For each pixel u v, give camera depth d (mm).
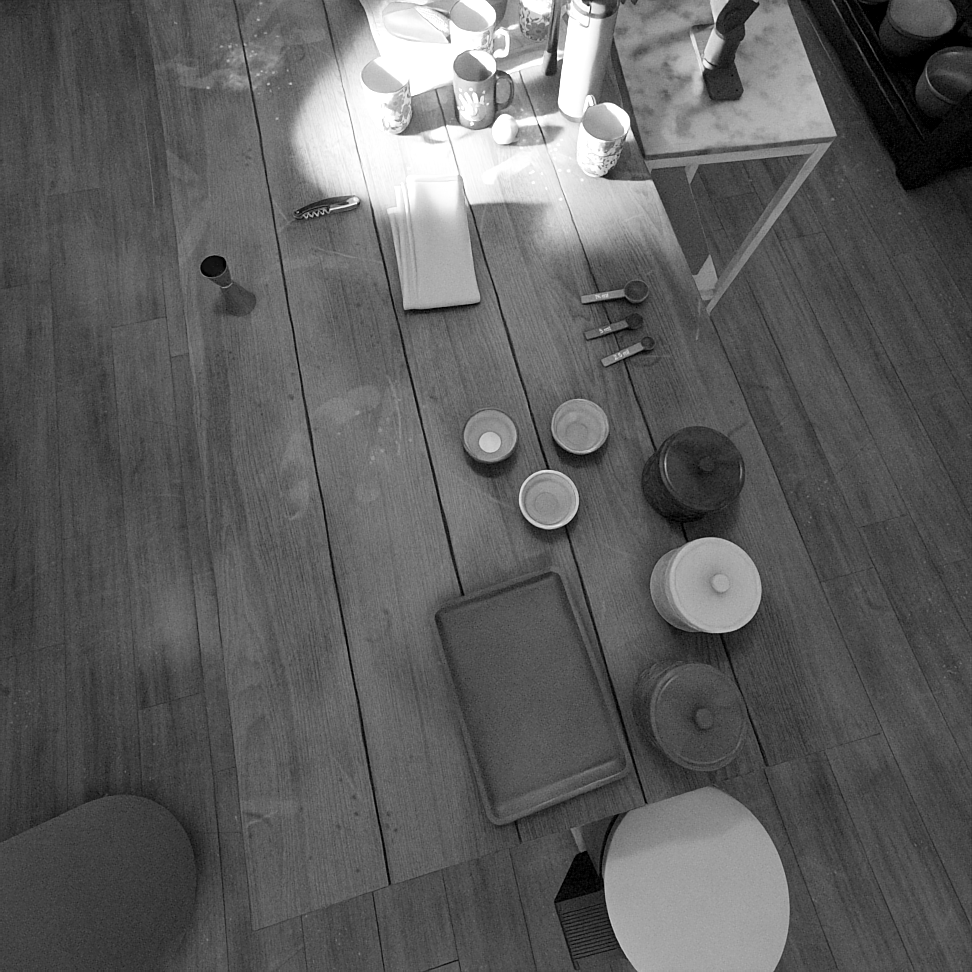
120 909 1142
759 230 1405
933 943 1403
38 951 965
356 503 867
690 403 929
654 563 852
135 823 1325
